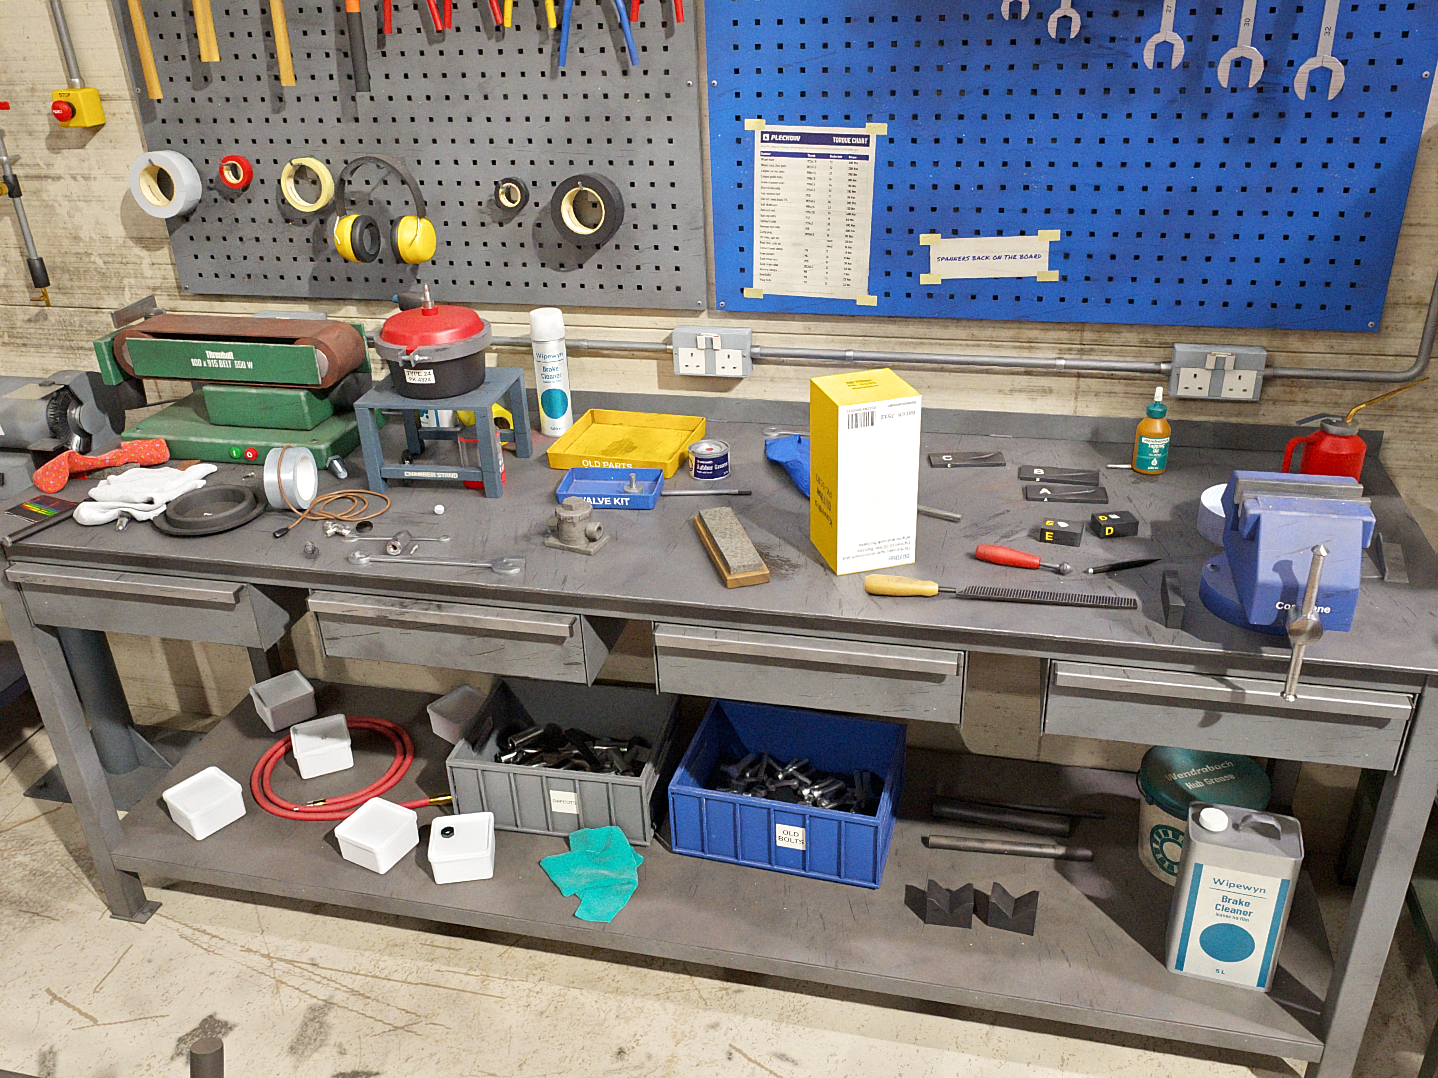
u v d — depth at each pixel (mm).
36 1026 2233
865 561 1797
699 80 2089
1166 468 2091
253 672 2883
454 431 2244
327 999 2263
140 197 2356
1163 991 1980
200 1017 2237
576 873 2265
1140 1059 2076
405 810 2353
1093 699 1691
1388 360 2031
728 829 2248
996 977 2020
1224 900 1915
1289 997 1960
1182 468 2088
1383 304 1969
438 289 2366
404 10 2131
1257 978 1963
